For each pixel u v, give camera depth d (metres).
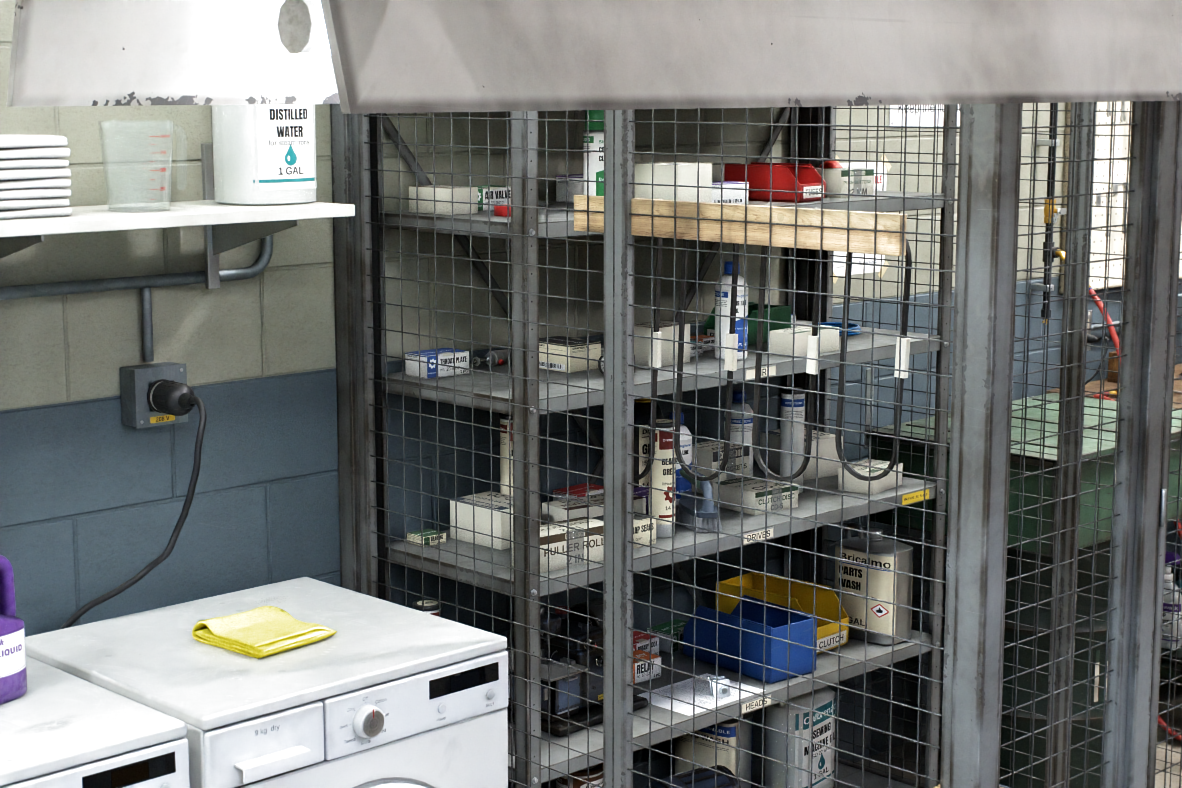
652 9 0.771
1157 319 2.979
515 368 3.502
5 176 2.959
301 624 3.242
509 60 0.714
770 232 2.971
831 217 2.887
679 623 4.441
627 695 3.311
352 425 3.748
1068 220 4.182
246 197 3.303
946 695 2.814
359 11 0.670
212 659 3.132
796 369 4.026
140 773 2.777
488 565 3.695
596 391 3.623
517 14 0.720
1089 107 4.115
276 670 3.073
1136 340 2.968
